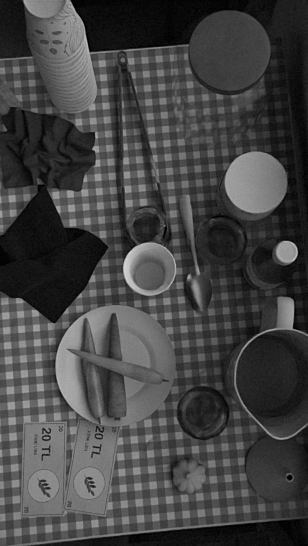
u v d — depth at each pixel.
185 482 1.232
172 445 1.270
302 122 1.375
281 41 1.345
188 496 1.262
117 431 1.271
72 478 1.261
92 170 1.318
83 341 1.275
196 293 1.294
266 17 1.644
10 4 2.120
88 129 1.326
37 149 1.320
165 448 1.269
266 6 1.634
